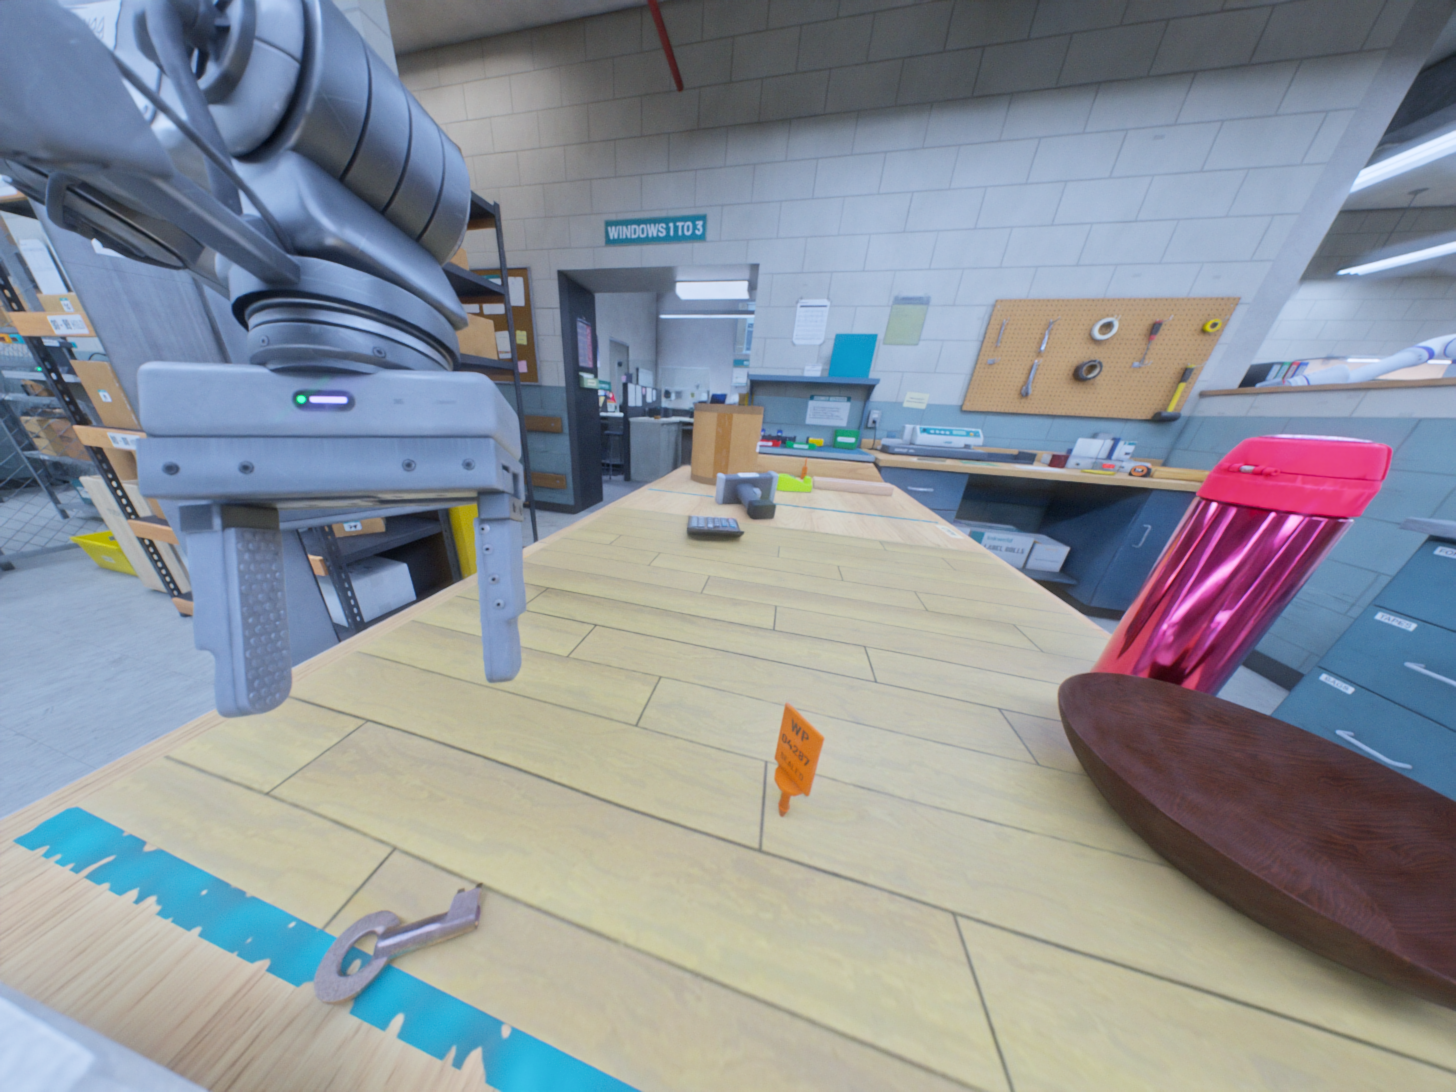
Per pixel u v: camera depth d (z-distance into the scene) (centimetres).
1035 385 233.2
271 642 14.5
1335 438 22.6
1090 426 235.1
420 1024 13.5
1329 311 400.0
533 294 295.4
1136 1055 13.7
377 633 35.1
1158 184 192.6
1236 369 209.4
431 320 14.5
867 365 242.4
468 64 251.5
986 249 218.2
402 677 29.8
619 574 49.9
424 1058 12.9
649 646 35.3
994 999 14.8
